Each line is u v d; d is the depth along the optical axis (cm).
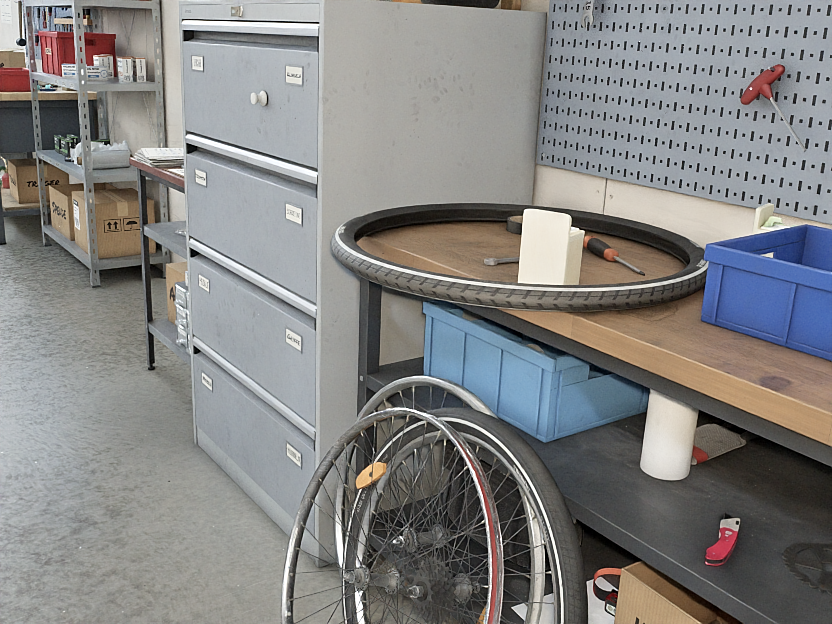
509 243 176.7
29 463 257.5
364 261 144.8
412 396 181.1
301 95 187.6
